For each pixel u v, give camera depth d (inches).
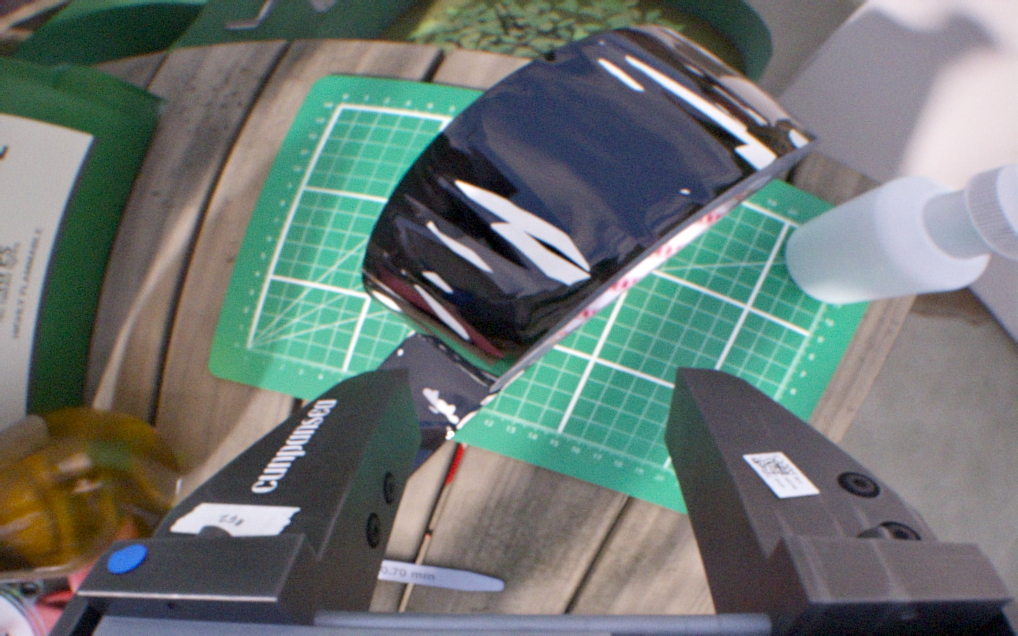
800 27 18.79
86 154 5.30
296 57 5.68
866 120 18.18
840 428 8.54
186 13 15.35
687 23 13.82
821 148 24.13
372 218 7.38
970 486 36.22
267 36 15.44
